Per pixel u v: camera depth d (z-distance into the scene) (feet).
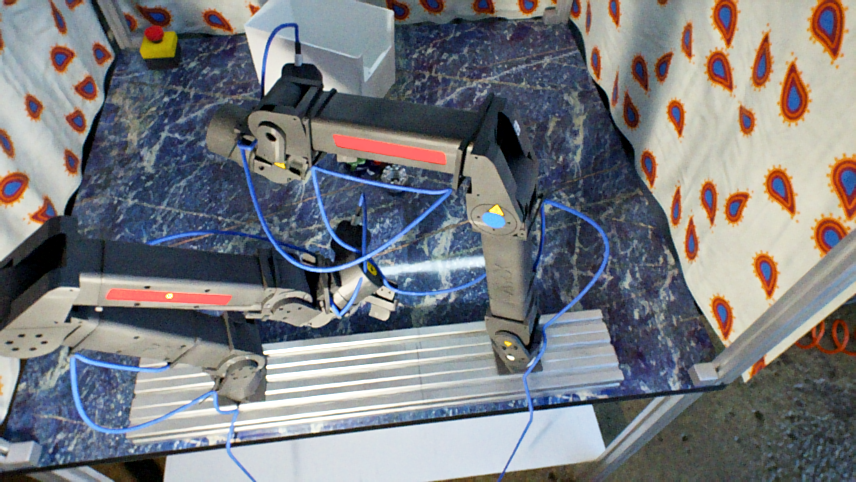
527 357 2.627
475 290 3.301
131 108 4.137
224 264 2.086
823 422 5.683
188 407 2.742
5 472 2.706
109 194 3.667
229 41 4.619
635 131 3.945
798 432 5.620
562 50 4.634
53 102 3.598
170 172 3.787
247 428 2.770
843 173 2.245
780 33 2.514
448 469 4.630
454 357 2.923
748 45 2.742
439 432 4.801
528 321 2.484
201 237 3.484
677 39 3.333
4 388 2.848
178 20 4.585
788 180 2.507
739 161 2.829
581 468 5.375
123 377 2.960
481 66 4.497
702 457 5.470
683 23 3.258
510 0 4.745
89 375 2.963
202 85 4.300
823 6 2.255
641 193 3.757
